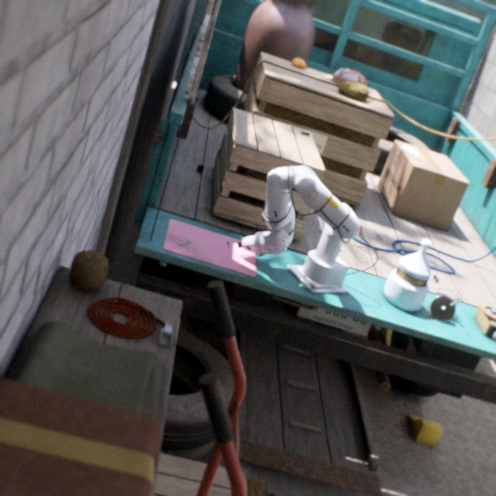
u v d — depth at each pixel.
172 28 4.116
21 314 1.352
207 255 2.696
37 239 1.323
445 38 4.761
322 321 3.125
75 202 1.750
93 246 2.764
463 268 3.441
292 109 3.490
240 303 3.073
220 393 1.275
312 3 4.203
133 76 2.365
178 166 3.416
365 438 3.302
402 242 3.483
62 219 1.567
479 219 4.011
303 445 3.154
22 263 1.223
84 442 1.054
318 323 3.154
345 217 2.568
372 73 4.848
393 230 3.594
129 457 1.057
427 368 3.133
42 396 1.113
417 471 3.407
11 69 0.774
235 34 4.755
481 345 2.777
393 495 3.200
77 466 1.010
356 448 3.253
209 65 4.752
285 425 3.237
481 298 3.186
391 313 2.772
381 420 3.682
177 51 6.259
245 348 3.614
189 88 2.830
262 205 3.095
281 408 3.343
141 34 2.217
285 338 3.079
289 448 3.106
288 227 2.726
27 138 0.952
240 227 3.025
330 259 2.739
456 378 3.152
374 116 3.508
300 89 3.457
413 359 3.126
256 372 3.528
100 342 1.538
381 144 4.305
